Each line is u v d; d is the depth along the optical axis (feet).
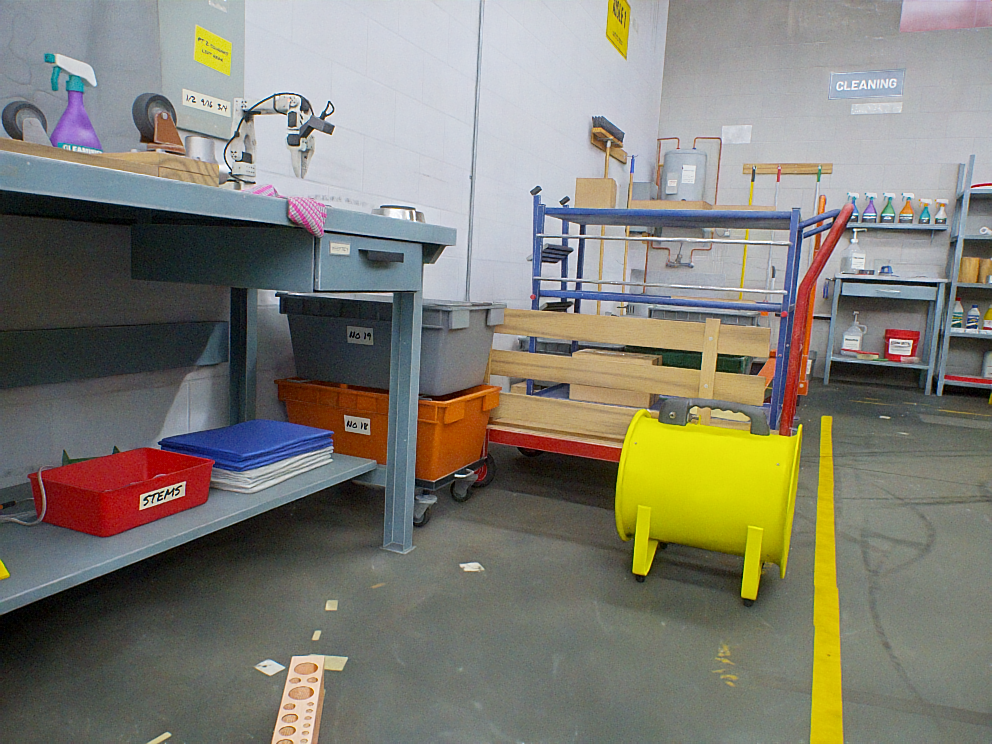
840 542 7.391
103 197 3.219
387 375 7.088
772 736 4.124
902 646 5.269
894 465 10.878
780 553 5.654
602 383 7.633
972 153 19.425
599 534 7.232
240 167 5.753
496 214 12.500
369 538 6.783
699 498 5.808
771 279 21.754
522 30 12.674
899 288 18.990
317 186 8.128
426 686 4.427
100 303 5.846
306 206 4.384
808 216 21.182
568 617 5.429
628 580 6.160
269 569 5.979
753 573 5.674
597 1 16.133
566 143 15.287
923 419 15.124
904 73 19.870
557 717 4.189
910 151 19.995
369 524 7.151
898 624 5.619
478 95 11.304
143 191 3.401
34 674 4.323
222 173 5.012
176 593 5.462
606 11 16.782
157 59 5.762
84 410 5.817
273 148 7.438
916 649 5.236
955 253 18.637
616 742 3.992
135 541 4.356
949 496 9.341
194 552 6.237
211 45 6.514
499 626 5.231
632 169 19.112
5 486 5.306
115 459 5.109
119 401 6.102
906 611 5.859
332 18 8.059
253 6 6.990
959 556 7.180
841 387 19.505
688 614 5.589
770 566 6.645
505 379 13.632
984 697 4.653
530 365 7.946
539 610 5.516
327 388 7.236
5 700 4.061
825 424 13.916
